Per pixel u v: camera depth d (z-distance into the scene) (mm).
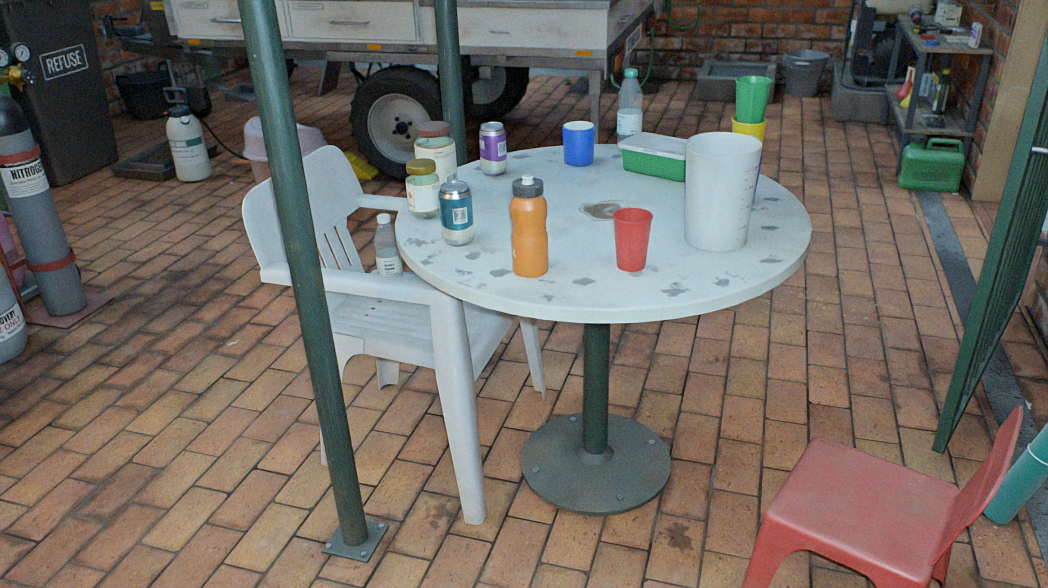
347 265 2082
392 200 2117
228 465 2115
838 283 2907
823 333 2603
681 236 1584
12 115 2523
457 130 2140
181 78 5858
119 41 5251
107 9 5124
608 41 3344
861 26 4528
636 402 2304
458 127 2137
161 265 3223
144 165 4202
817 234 3285
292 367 2528
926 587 1366
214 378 2485
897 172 3833
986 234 3232
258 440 2208
